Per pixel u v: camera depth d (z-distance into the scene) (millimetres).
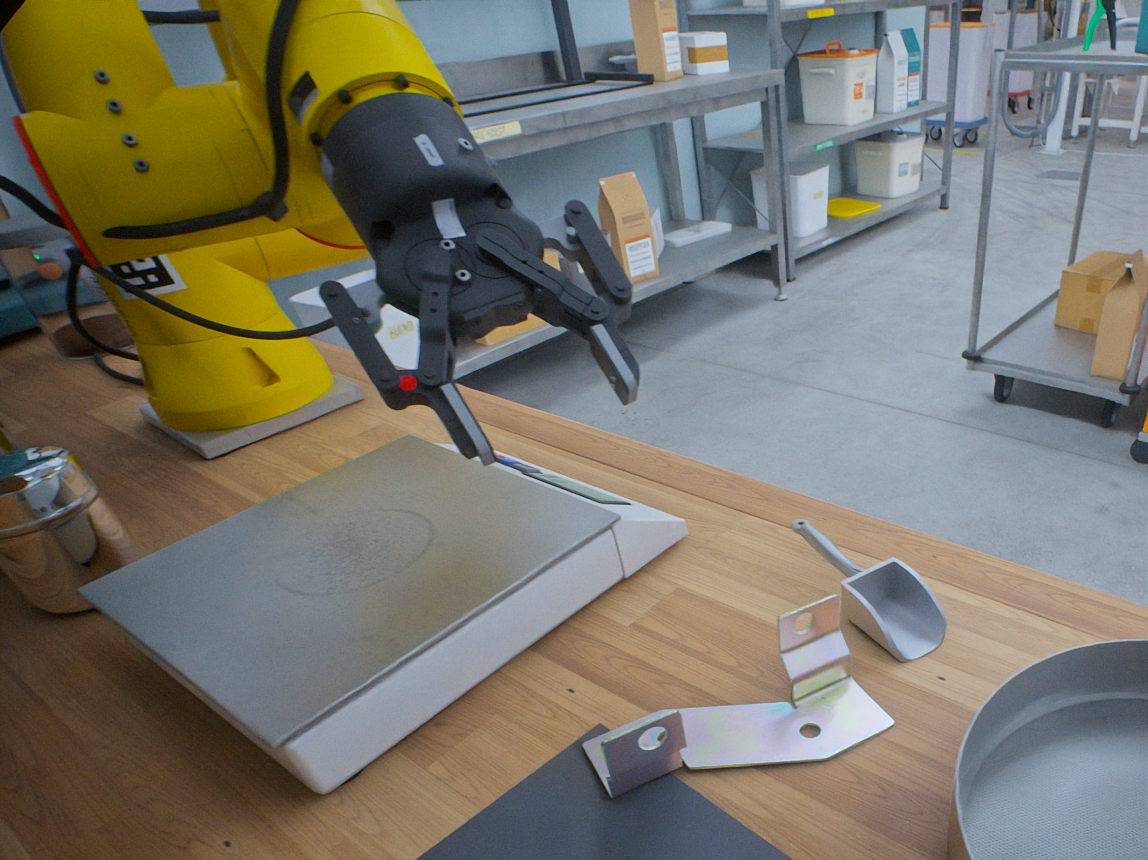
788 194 3078
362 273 2056
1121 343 2054
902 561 516
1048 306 2579
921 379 2499
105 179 392
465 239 377
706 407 2392
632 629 472
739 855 348
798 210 3305
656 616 481
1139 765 368
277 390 680
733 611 482
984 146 5570
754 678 437
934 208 4207
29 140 374
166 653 386
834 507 569
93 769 401
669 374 2595
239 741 413
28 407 765
